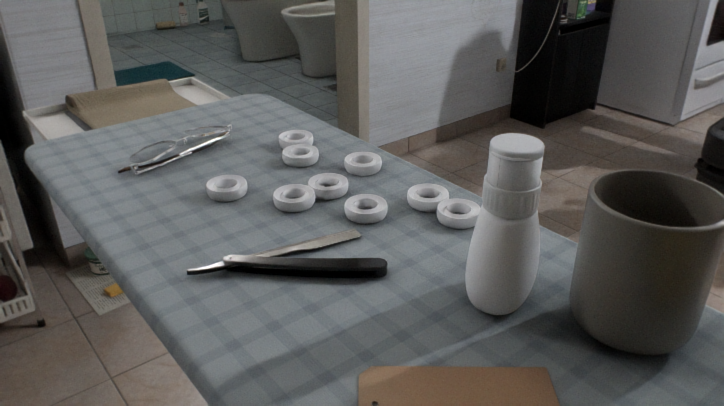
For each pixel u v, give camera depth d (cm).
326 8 391.9
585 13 295.5
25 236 197.2
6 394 154.8
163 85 94.7
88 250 198.6
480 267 42.5
